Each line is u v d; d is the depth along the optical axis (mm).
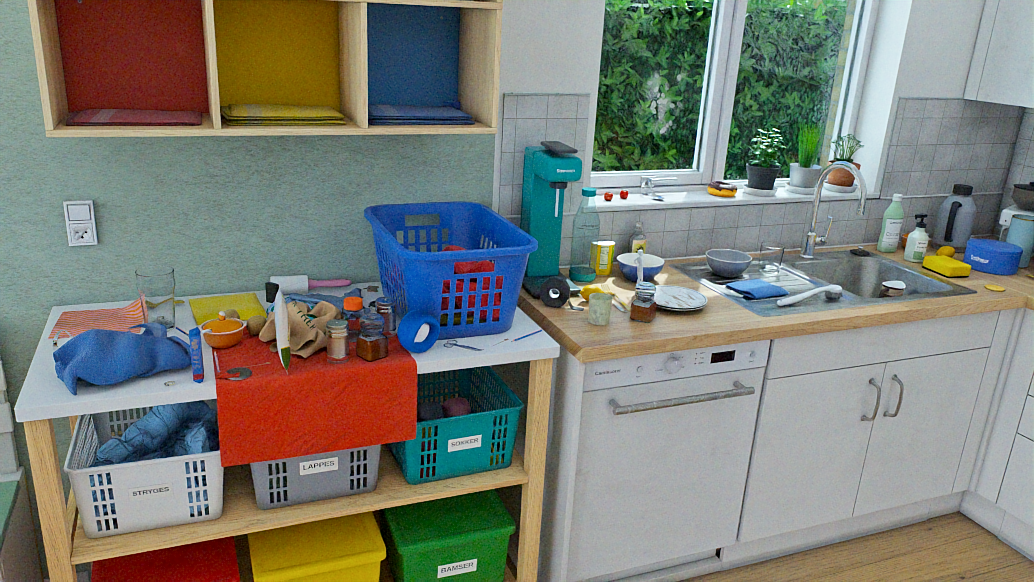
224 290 2229
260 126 1881
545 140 2433
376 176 2284
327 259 2310
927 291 2691
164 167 2070
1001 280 2705
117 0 1903
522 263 1978
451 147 2339
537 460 2105
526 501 2147
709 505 2395
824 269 2834
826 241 2841
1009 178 3228
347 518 2193
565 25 2348
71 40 1895
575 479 2170
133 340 1700
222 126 1853
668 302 2299
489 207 2445
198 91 2031
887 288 2708
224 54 2026
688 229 2736
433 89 2252
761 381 2309
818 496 2552
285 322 1714
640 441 2212
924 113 2962
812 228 2809
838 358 2382
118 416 2233
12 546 1978
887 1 2880
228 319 1882
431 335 1908
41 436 1618
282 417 1768
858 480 2600
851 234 3022
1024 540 2745
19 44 1869
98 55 1925
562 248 2577
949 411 2660
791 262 2778
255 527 1865
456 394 2544
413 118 2025
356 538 2113
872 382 2457
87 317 2010
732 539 2482
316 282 2248
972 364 2625
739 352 2236
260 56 2059
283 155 2171
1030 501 2645
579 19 2358
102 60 1931
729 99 2806
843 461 2542
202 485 1841
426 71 2229
